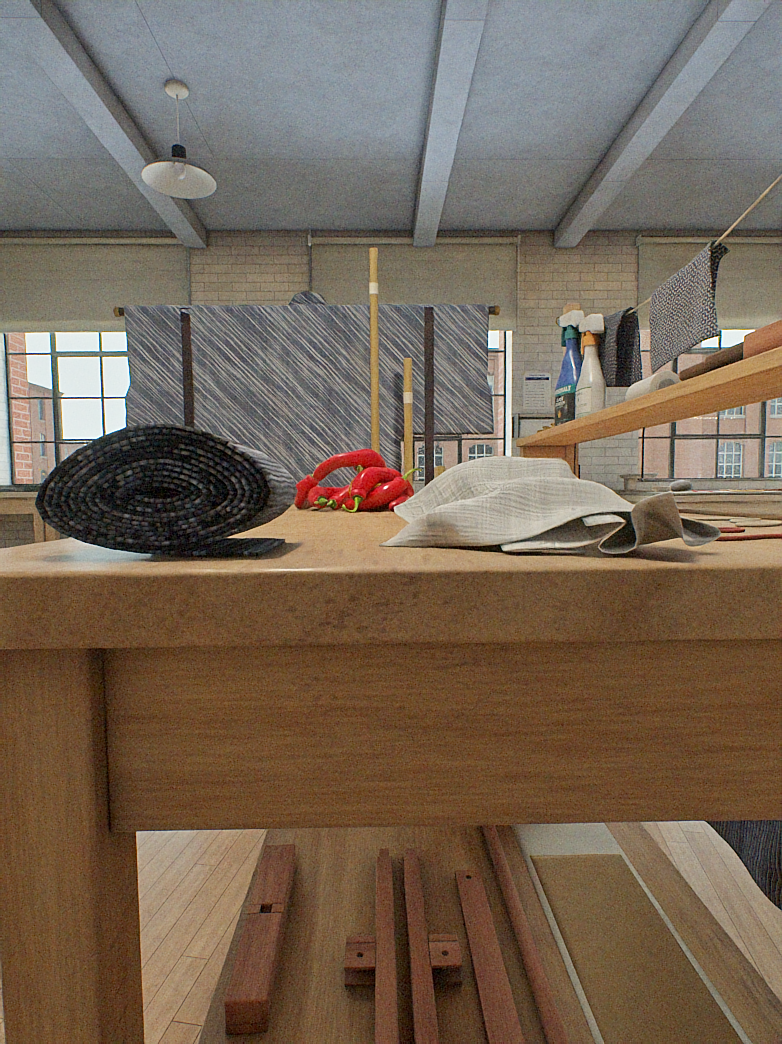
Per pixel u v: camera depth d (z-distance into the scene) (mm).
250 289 4513
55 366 4724
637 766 367
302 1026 705
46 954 349
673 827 1566
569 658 361
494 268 4522
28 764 341
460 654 360
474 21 2329
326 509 1171
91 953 350
